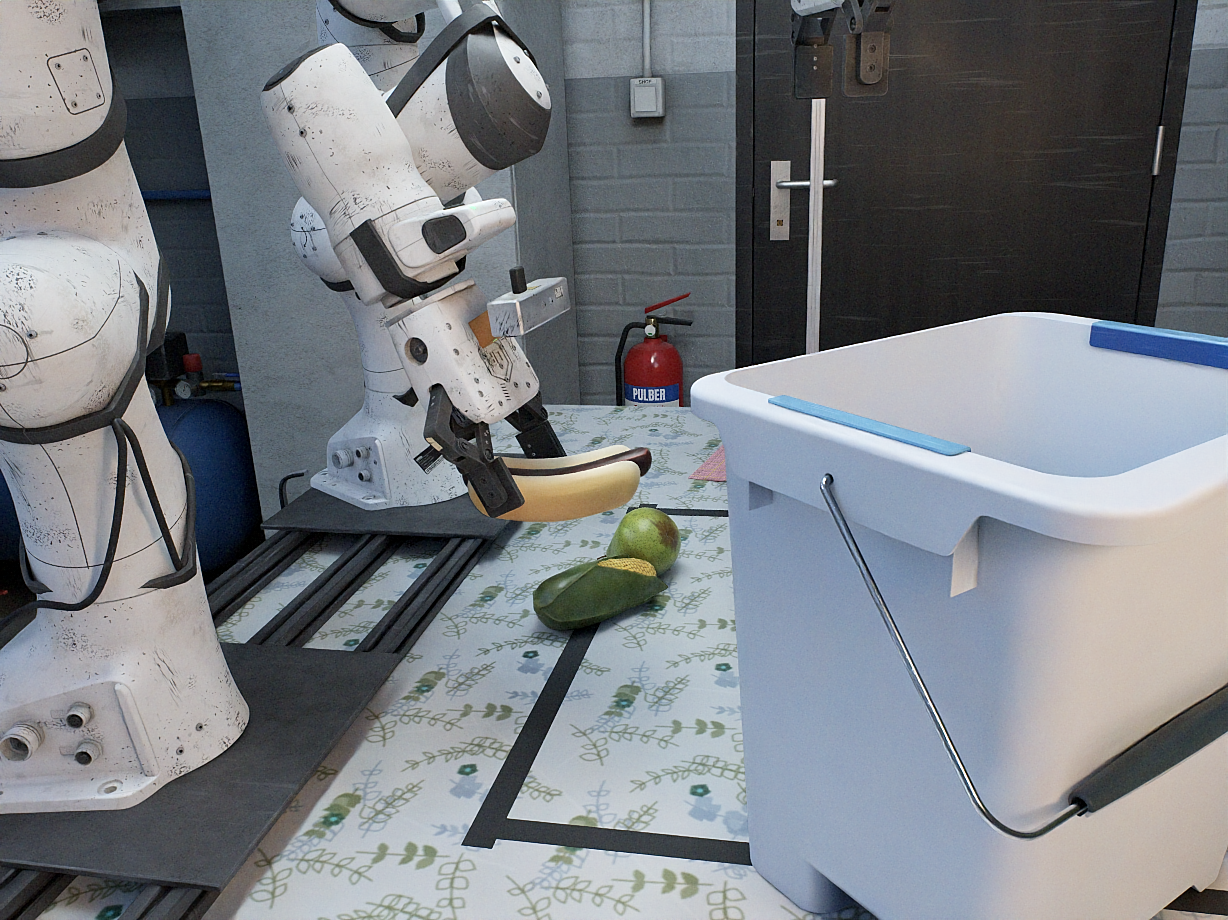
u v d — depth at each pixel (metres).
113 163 0.676
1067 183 2.267
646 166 2.444
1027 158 2.268
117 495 0.658
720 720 0.859
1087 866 0.529
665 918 0.650
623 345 2.490
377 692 0.921
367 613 1.071
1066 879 0.518
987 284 2.370
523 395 0.792
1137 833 0.554
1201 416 0.639
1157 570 0.459
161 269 0.742
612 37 2.367
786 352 2.519
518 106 0.769
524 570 1.159
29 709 0.718
